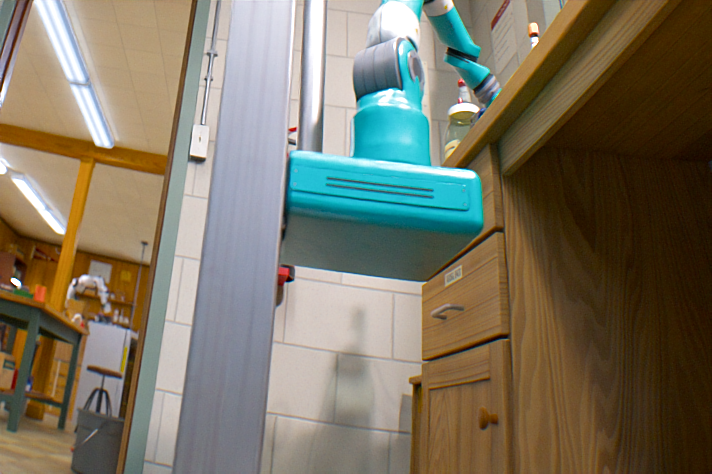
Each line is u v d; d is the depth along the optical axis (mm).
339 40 2432
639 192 921
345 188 734
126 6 3741
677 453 704
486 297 921
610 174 945
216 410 606
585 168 956
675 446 710
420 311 1881
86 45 4255
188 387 621
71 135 5785
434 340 1144
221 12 2544
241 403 606
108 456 2536
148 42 4038
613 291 846
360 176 739
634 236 885
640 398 757
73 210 5496
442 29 1171
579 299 849
